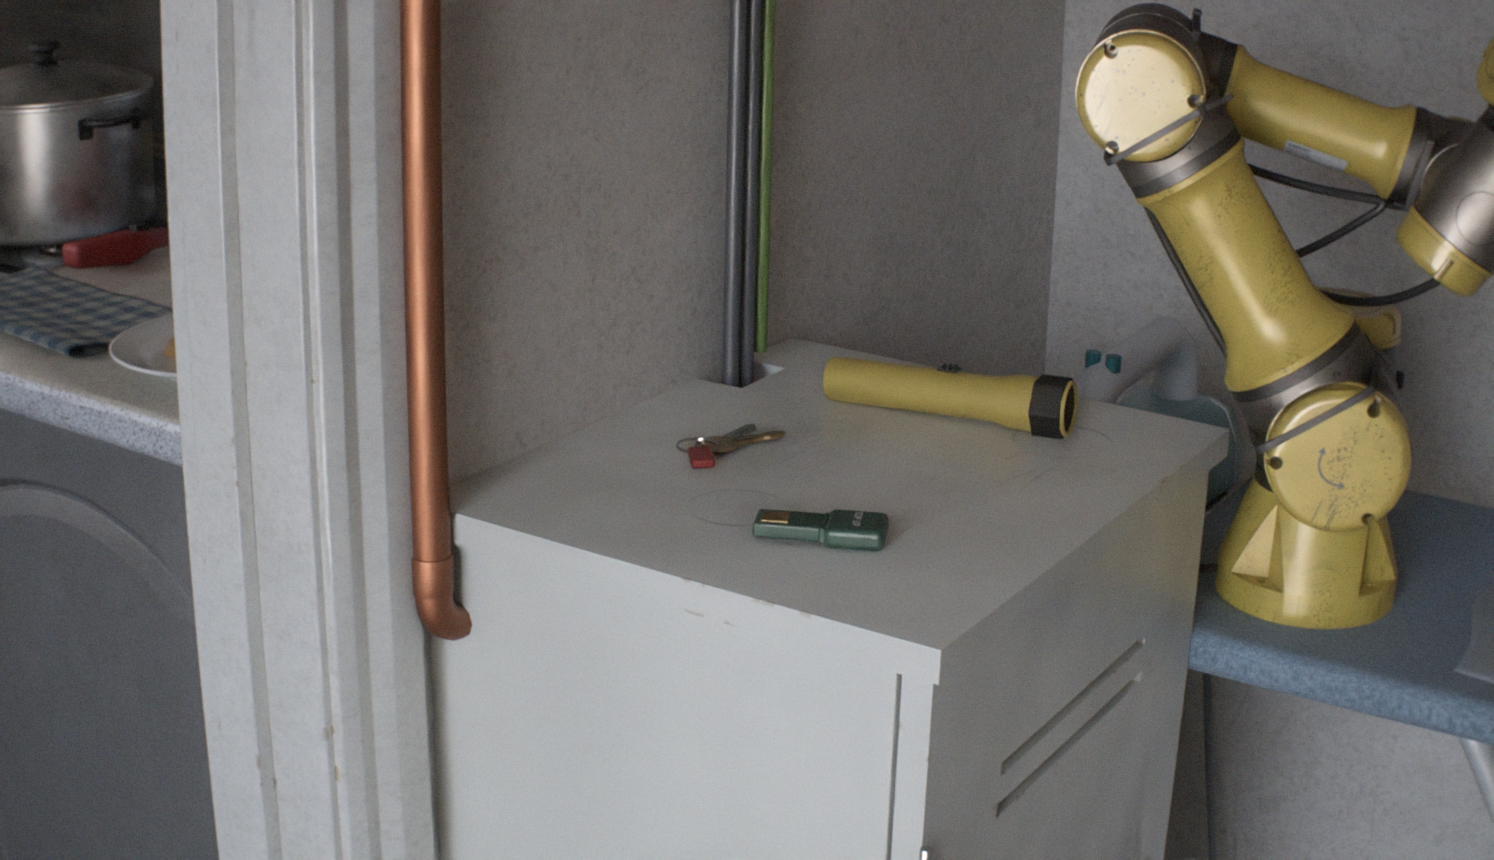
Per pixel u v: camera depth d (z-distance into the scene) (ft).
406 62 3.334
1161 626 4.134
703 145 4.269
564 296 3.961
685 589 3.395
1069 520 3.678
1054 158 5.809
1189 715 6.056
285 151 3.269
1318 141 4.070
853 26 4.700
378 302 3.429
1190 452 4.042
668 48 4.092
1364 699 4.138
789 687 3.363
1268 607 4.377
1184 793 6.133
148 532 5.525
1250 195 3.856
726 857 3.539
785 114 4.521
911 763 3.275
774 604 3.301
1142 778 4.238
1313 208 5.439
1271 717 5.904
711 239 4.365
